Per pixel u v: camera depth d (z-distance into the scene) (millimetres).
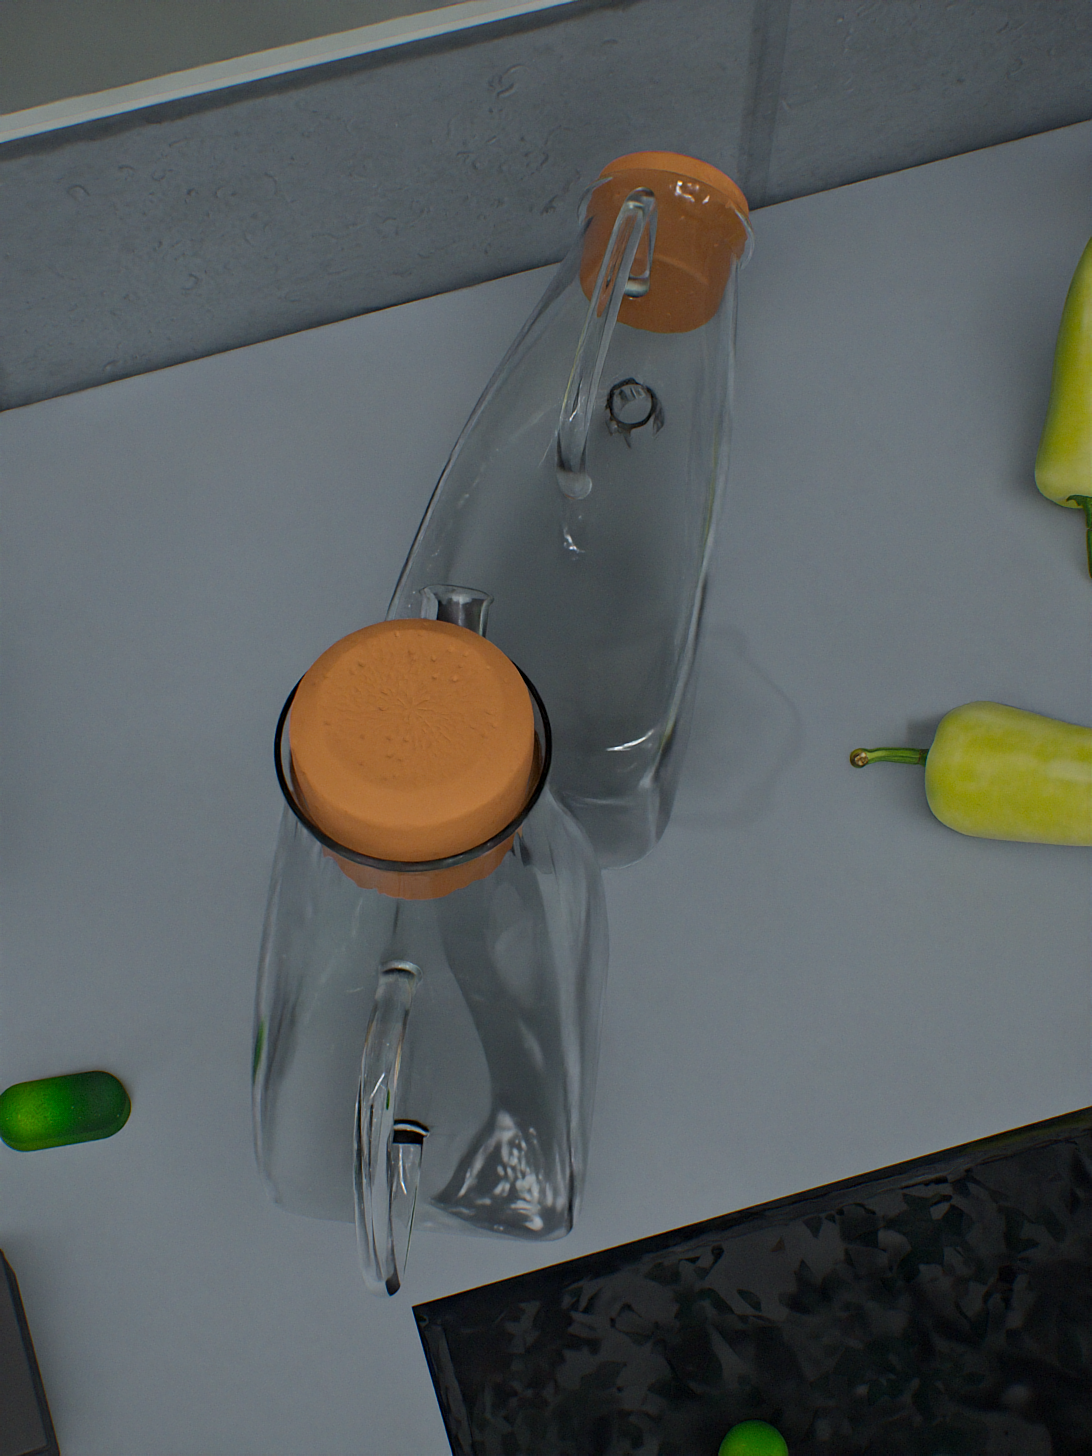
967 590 729
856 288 793
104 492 745
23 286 726
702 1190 628
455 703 455
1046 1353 606
